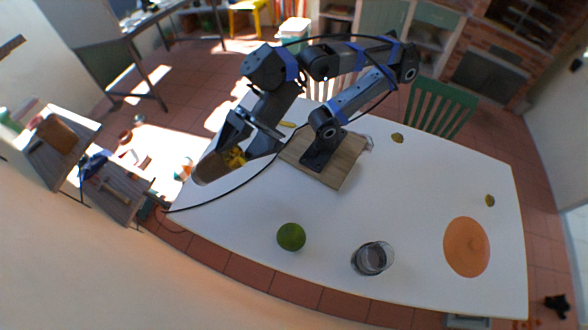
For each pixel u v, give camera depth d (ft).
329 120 1.656
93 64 6.172
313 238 1.694
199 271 2.646
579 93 3.434
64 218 1.034
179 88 6.777
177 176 4.193
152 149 5.275
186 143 5.347
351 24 8.185
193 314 0.986
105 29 3.313
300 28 6.648
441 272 1.469
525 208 4.061
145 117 5.931
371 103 6.092
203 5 8.642
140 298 0.791
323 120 1.671
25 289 0.292
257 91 1.226
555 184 4.193
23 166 1.247
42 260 0.461
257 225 1.755
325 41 7.921
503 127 5.784
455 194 1.862
